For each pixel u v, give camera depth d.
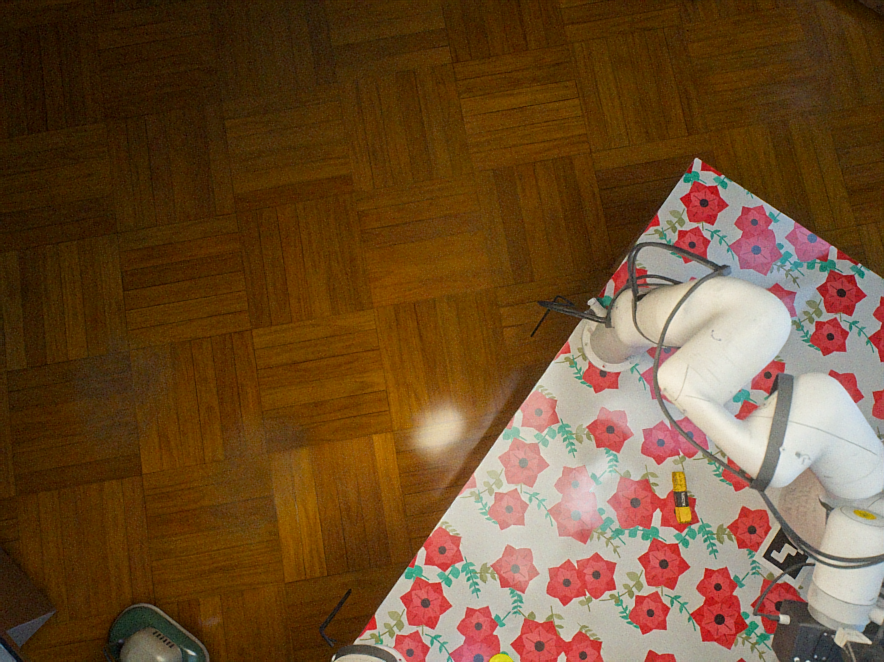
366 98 2.368
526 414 1.427
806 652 0.923
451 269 2.272
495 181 2.315
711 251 1.472
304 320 2.254
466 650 1.359
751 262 1.467
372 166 2.330
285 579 2.133
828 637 0.916
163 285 2.280
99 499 2.179
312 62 2.391
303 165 2.335
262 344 2.245
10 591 2.015
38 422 2.219
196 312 2.265
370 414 2.205
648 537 1.386
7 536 2.167
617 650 1.355
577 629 1.362
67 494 2.183
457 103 2.359
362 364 2.229
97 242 2.307
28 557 2.156
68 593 2.137
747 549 1.379
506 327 2.239
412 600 1.375
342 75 2.382
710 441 1.412
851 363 1.431
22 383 2.239
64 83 2.395
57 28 2.427
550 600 1.371
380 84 2.375
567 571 1.379
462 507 1.401
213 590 2.131
